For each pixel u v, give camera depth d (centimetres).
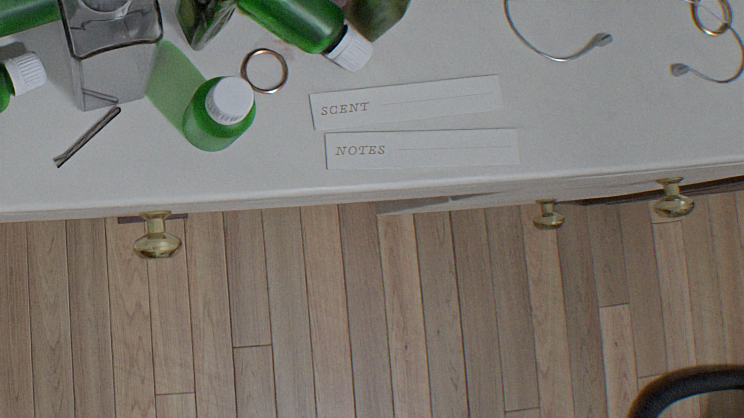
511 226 120.0
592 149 47.3
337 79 48.4
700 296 117.1
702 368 114.6
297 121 47.8
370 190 47.2
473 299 117.6
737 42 48.8
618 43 48.8
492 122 47.7
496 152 47.2
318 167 47.2
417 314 117.3
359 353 116.1
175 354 116.4
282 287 118.4
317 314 117.5
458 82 48.2
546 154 47.3
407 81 48.3
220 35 49.0
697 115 47.7
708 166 50.9
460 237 119.7
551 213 78.8
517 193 62.8
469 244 119.4
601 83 48.2
